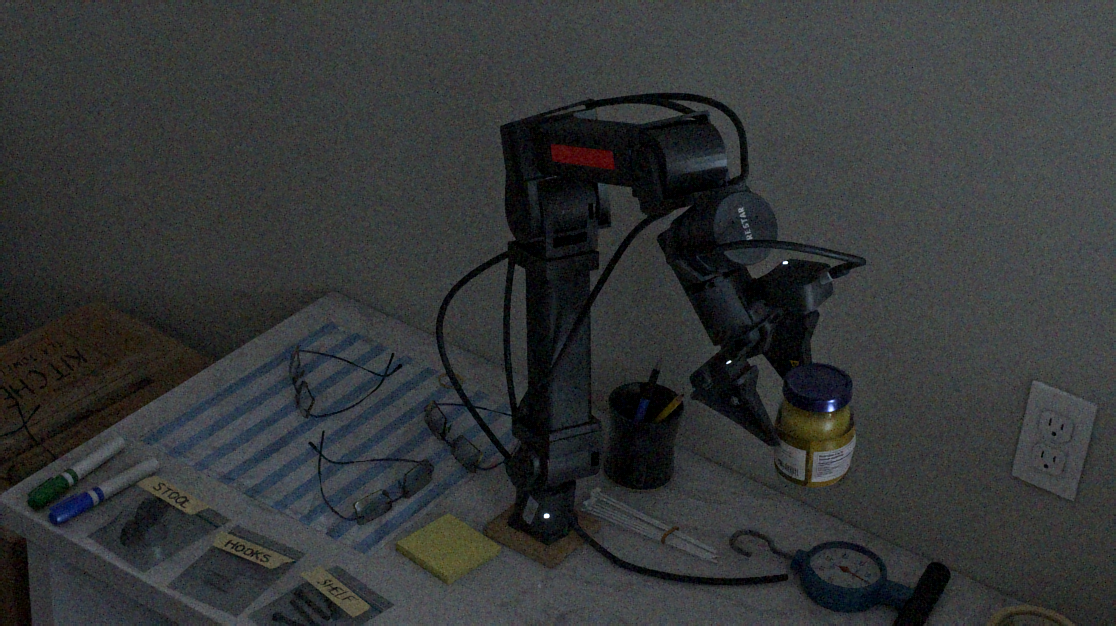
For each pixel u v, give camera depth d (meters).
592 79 2.323
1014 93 2.045
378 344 2.586
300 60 2.557
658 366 2.388
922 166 2.135
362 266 2.639
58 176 2.899
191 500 2.257
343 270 2.661
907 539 2.335
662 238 1.893
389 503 2.313
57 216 2.935
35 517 2.264
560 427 2.195
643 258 2.384
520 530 2.293
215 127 2.687
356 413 2.465
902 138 2.135
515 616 2.193
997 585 2.292
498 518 2.307
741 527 2.346
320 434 2.425
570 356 2.171
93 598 2.422
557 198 2.102
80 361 2.757
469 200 2.495
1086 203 2.050
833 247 2.235
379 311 2.649
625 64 2.290
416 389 2.514
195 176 2.744
